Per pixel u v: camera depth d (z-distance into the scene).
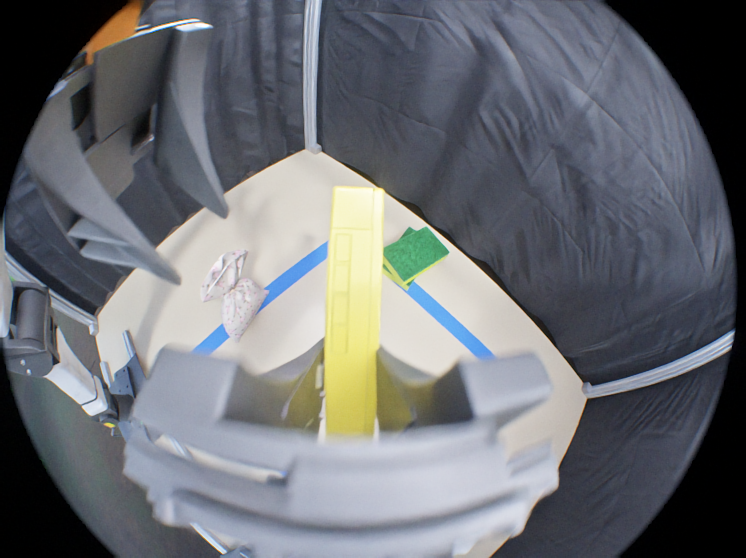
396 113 0.425
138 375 0.303
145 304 0.398
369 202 0.118
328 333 0.112
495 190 0.401
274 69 0.377
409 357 0.443
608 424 0.275
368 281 0.116
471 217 0.496
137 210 0.351
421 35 0.234
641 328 0.237
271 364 0.403
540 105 0.213
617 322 0.293
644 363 0.243
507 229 0.450
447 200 0.513
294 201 0.580
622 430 0.212
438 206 0.544
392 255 0.473
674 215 0.096
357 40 0.312
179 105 0.059
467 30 0.185
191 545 0.375
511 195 0.376
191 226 0.511
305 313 0.456
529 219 0.395
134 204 0.333
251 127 0.491
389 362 0.092
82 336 0.771
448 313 0.494
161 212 0.436
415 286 0.513
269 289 0.467
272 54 0.332
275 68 0.376
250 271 0.479
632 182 0.154
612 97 0.098
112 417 0.172
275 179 0.613
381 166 0.583
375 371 0.113
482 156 0.375
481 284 0.540
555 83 0.162
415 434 0.052
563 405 0.415
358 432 0.111
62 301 0.189
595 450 0.257
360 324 0.114
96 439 0.474
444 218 0.564
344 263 0.115
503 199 0.397
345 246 0.116
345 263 0.115
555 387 0.438
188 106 0.063
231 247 0.498
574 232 0.312
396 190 0.608
